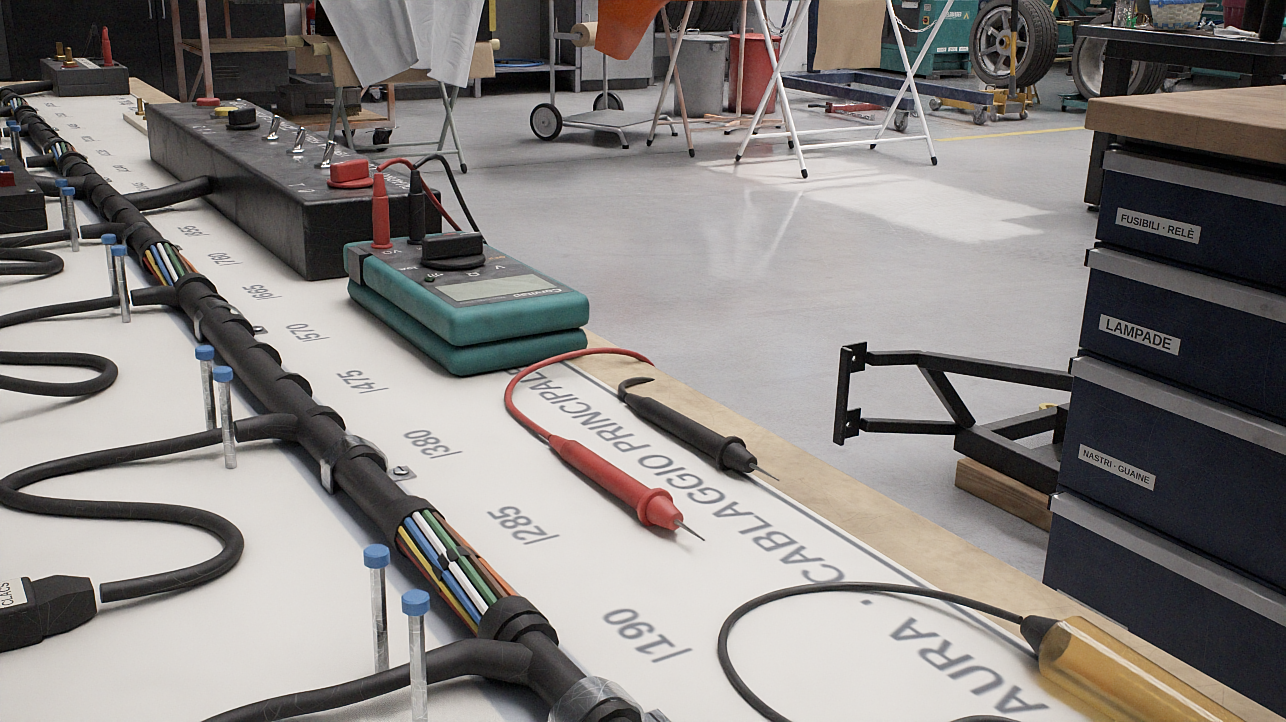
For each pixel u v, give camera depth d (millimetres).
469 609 414
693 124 7313
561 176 5680
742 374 3206
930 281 4123
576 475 550
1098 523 1704
